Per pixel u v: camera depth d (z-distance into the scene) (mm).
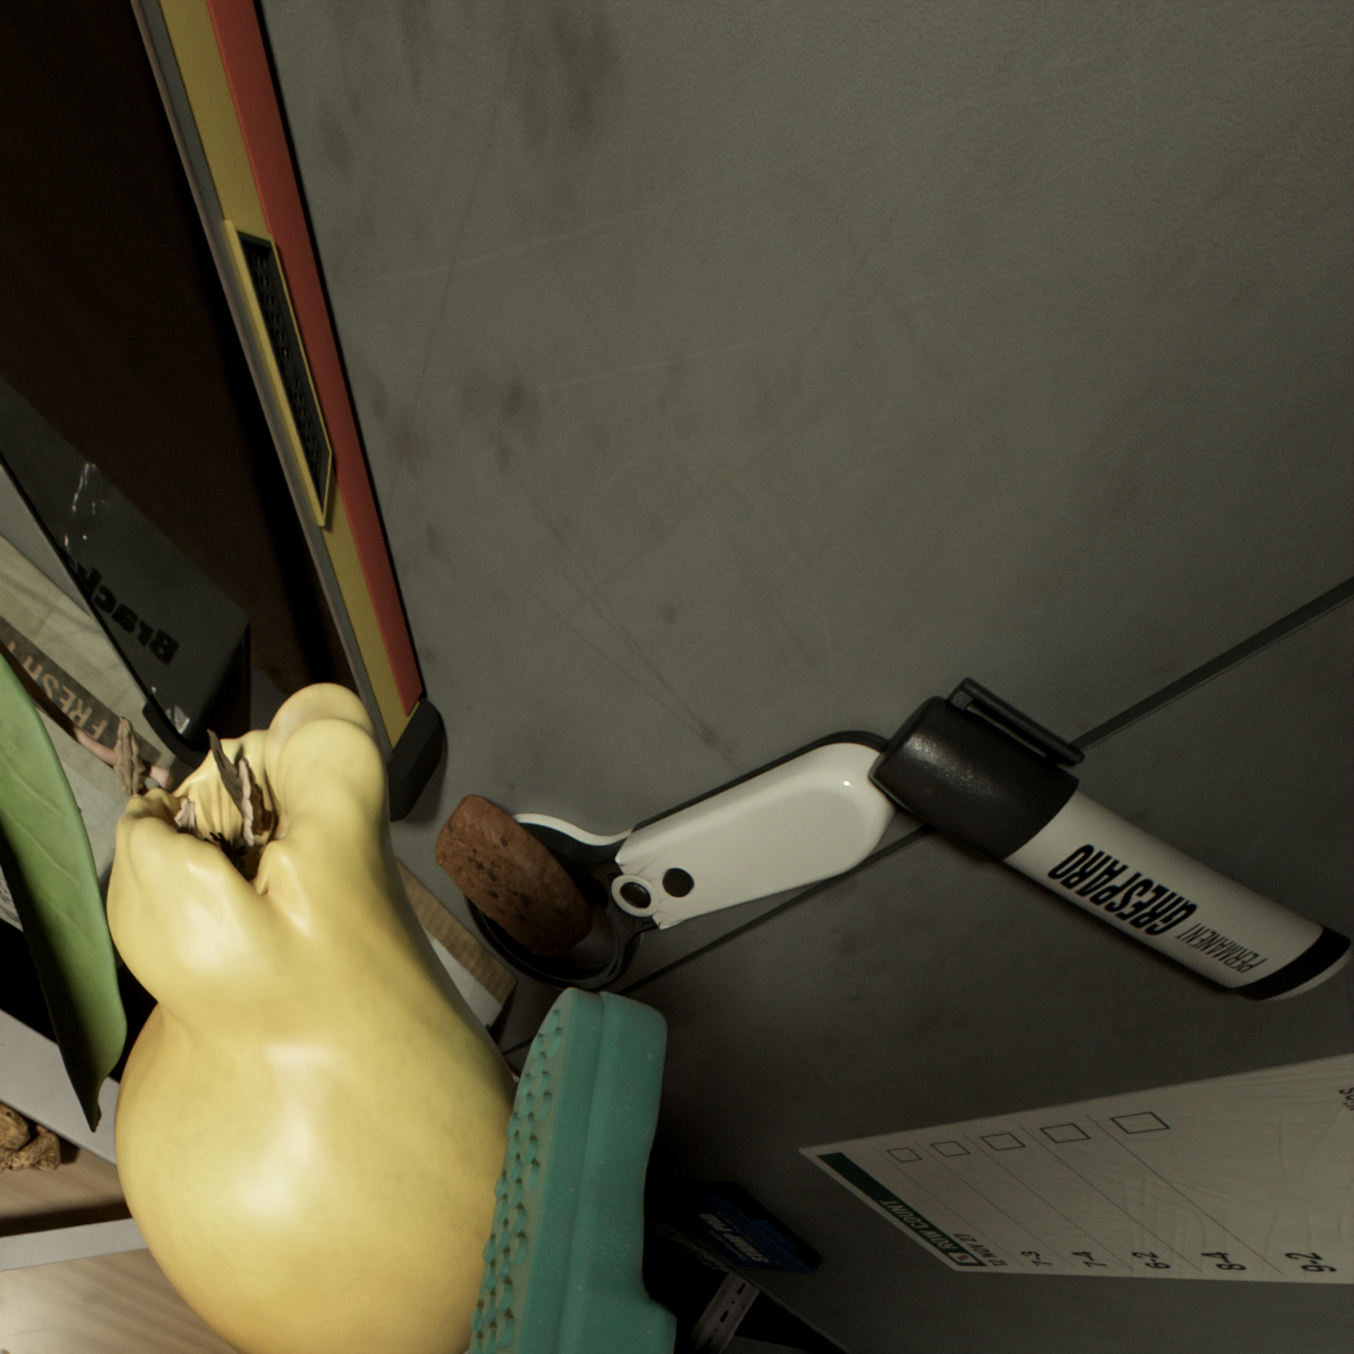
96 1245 540
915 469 184
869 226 165
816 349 178
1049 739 208
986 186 157
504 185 186
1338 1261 336
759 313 179
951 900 261
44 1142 589
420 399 221
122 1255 665
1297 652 184
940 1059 328
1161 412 166
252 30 186
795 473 193
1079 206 155
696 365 189
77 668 364
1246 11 141
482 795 323
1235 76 144
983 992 288
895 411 179
